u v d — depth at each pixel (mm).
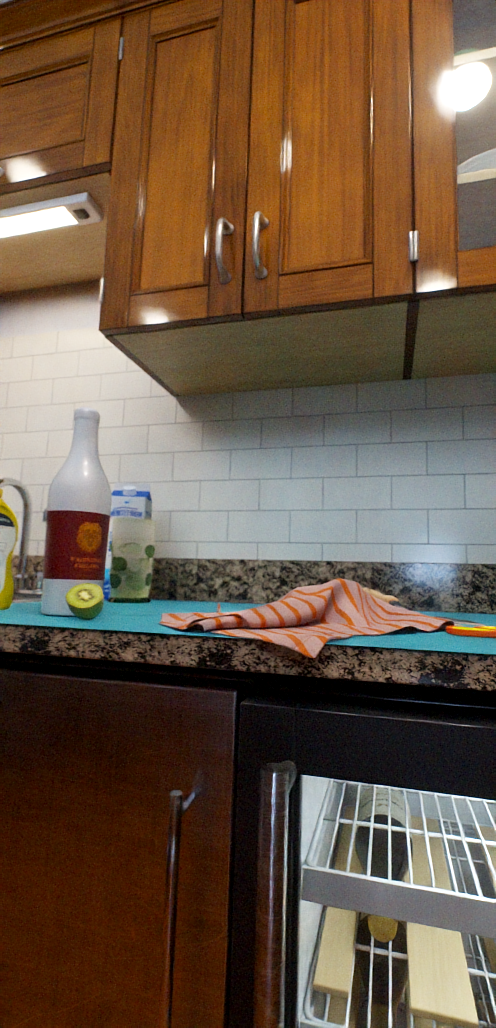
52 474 1270
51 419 1295
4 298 1410
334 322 838
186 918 452
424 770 378
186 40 946
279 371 1042
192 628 504
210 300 841
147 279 890
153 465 1197
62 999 471
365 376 1054
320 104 849
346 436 1083
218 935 443
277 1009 328
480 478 998
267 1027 326
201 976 442
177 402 1205
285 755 406
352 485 1064
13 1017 481
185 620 555
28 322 1374
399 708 419
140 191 913
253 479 1125
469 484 1002
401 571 1001
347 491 1065
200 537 1138
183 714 480
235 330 875
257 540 1102
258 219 791
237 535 1116
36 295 1381
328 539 1061
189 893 455
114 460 1228
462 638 490
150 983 452
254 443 1137
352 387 1095
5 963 491
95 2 990
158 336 906
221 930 443
